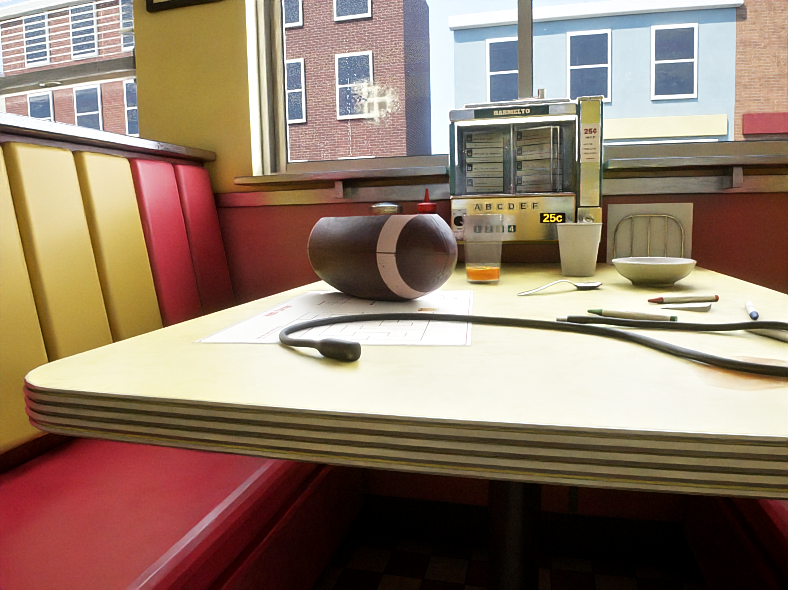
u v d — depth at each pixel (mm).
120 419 345
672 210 1100
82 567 621
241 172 1447
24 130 893
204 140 1462
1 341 819
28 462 909
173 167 1323
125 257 1107
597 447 273
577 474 278
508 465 285
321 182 1354
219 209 1478
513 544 763
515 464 284
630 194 1211
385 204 1174
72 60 1566
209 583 695
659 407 298
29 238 898
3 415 803
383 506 1467
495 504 773
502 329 521
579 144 1085
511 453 284
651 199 1208
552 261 1280
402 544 1443
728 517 869
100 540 678
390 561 1369
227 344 483
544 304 663
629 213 1126
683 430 265
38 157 931
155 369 403
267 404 321
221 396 337
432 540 1445
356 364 407
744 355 400
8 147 883
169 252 1244
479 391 336
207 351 458
